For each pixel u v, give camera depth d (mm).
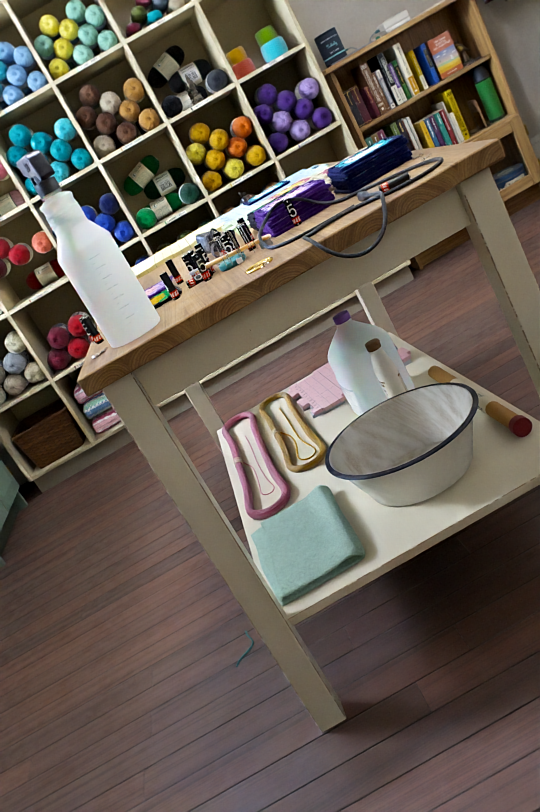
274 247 1233
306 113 3327
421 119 3582
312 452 1873
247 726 1471
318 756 1314
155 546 2418
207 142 3600
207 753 1461
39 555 2878
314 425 2019
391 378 1693
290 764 1330
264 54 3260
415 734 1250
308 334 3588
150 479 2996
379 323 2369
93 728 1722
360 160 1347
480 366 2370
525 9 3683
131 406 1147
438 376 1818
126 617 2103
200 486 1198
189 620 1920
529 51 3738
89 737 1699
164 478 1185
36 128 3475
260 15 3489
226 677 1639
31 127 3471
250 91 3569
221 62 3253
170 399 3543
